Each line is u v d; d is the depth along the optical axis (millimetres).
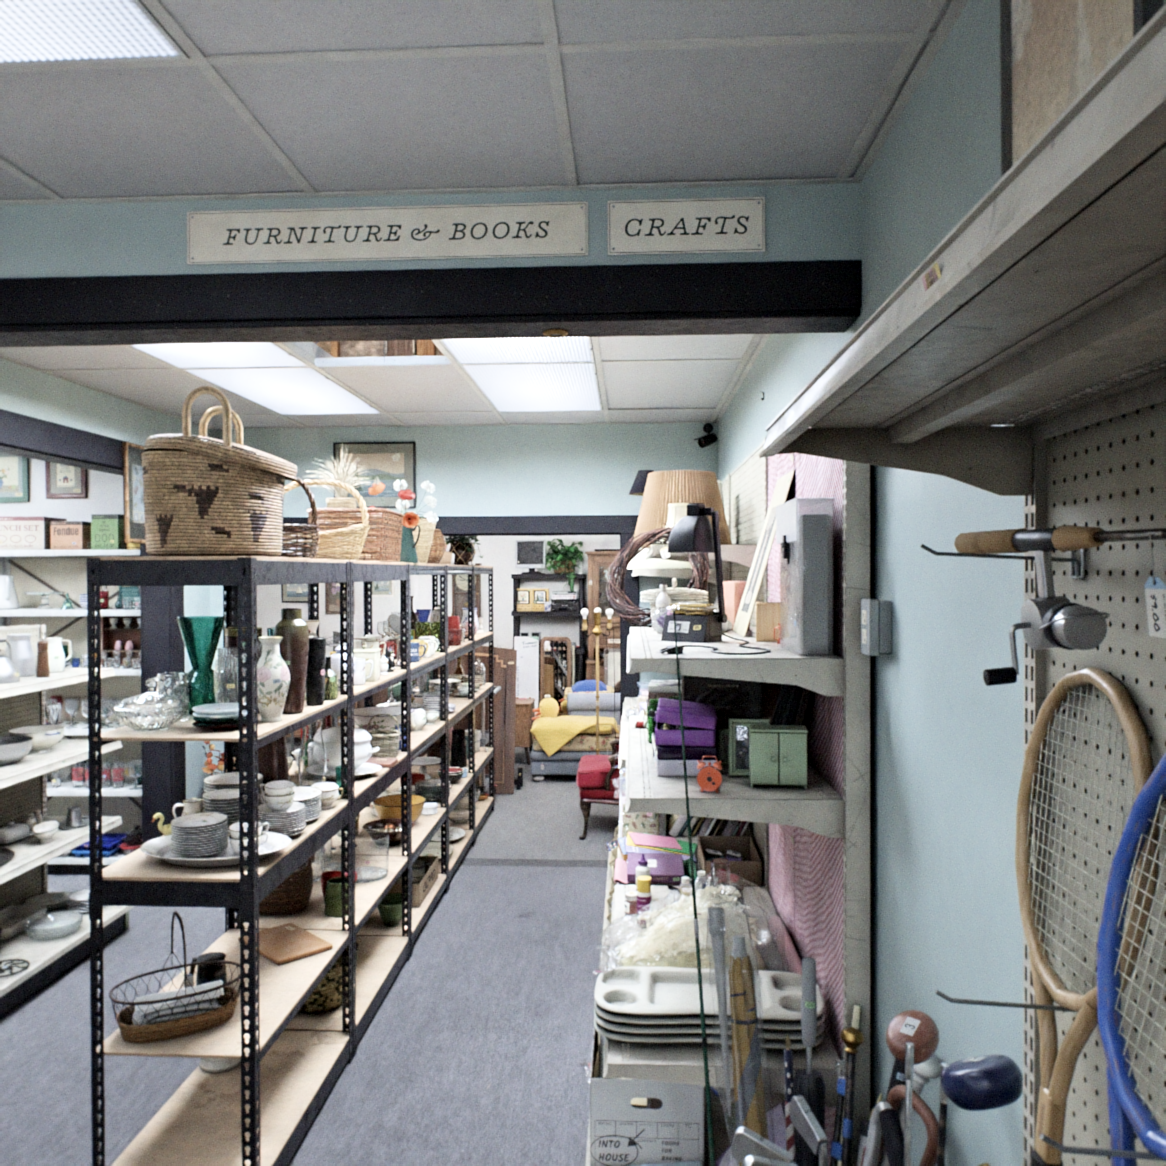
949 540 1591
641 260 2227
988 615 1419
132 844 5683
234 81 1744
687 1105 2562
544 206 2232
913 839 1798
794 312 2206
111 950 4540
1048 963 1013
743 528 3996
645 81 1753
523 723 8852
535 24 1568
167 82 1753
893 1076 1756
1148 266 529
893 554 1929
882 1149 1652
